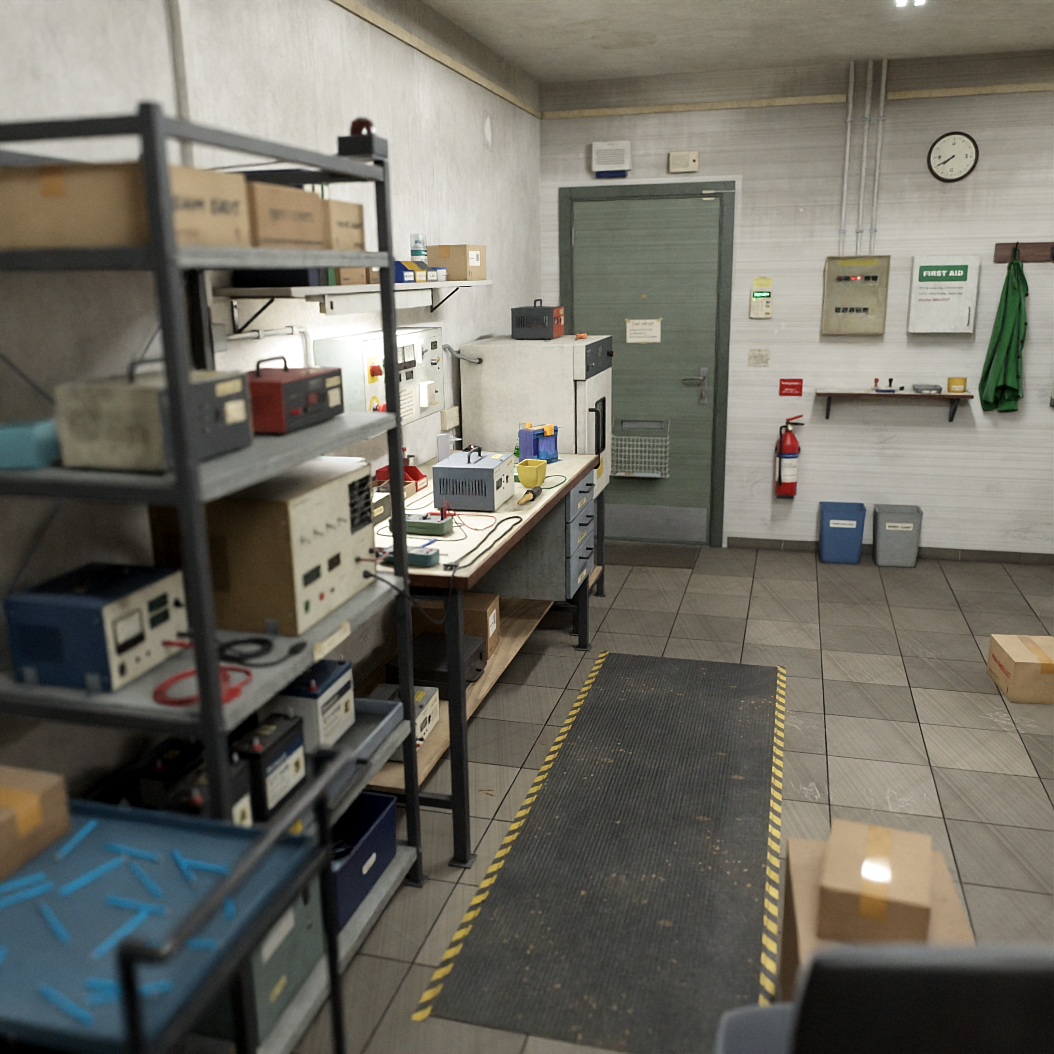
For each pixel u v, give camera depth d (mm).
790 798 3152
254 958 1973
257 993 1991
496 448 4458
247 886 1472
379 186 2281
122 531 2294
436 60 4055
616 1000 2285
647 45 4740
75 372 2117
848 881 1931
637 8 4066
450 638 2656
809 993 1105
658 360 5834
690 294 5693
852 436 5648
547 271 5879
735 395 5766
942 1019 1075
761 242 5523
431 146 4061
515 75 5167
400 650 2568
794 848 2252
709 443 5874
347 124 3309
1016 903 2616
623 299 5801
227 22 2601
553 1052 2142
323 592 2209
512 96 5079
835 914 1924
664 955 2432
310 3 3024
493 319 5010
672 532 6066
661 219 5635
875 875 1946
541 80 5566
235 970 1300
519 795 3196
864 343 5510
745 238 5540
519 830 2988
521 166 5363
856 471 5690
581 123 5622
